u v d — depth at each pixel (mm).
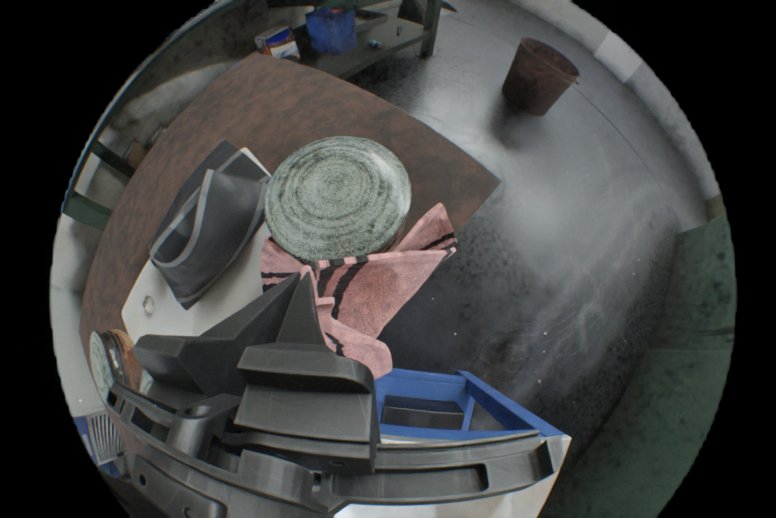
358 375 50
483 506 265
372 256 165
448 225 230
